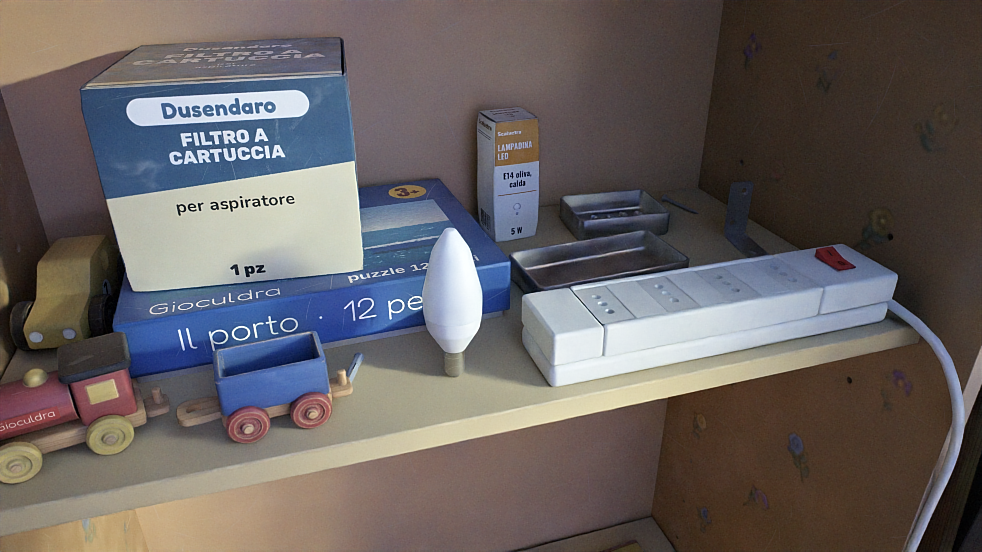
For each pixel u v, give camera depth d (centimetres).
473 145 63.9
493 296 48.5
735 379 45.2
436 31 58.4
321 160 42.4
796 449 64.2
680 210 67.6
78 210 56.1
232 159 41.2
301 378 37.9
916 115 47.1
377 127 60.5
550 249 55.9
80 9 50.1
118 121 39.1
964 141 44.1
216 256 43.8
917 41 46.2
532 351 44.4
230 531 75.0
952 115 44.6
